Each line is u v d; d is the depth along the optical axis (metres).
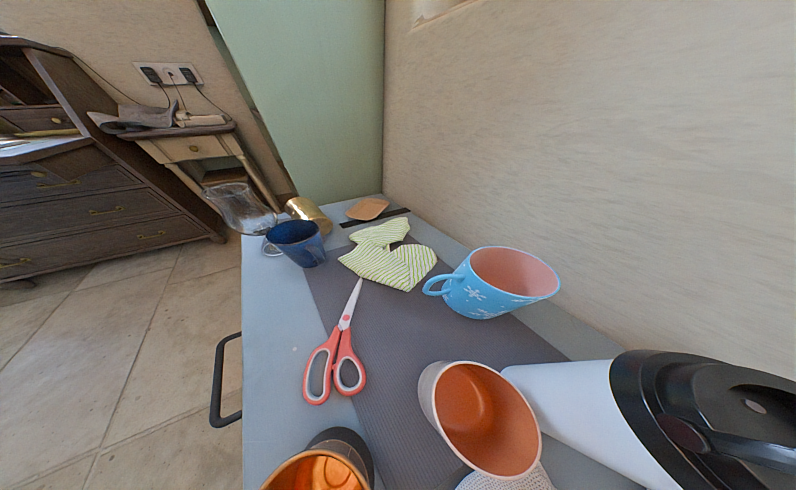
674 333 0.225
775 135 0.135
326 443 0.148
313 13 0.323
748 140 0.143
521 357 0.226
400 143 0.503
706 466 0.070
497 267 0.268
